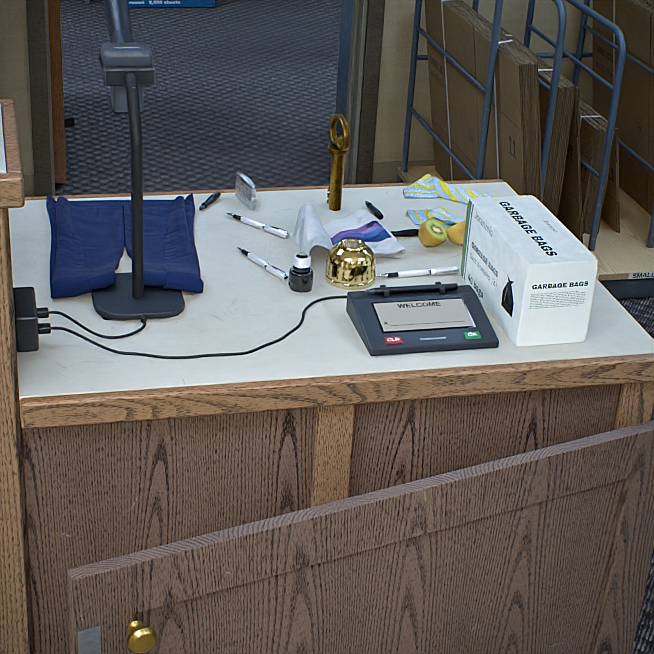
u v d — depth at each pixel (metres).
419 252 2.081
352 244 1.960
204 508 1.796
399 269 2.023
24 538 1.753
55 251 1.999
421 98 4.230
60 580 1.797
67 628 1.836
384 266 2.029
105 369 1.711
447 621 1.782
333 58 5.631
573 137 3.668
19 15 3.828
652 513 1.871
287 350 1.781
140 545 1.800
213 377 1.708
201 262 2.007
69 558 1.783
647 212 4.064
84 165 4.407
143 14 6.084
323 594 1.652
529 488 1.730
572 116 3.642
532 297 1.790
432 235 2.072
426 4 4.007
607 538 1.862
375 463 1.827
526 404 1.839
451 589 1.758
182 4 6.207
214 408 1.692
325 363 1.755
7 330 1.597
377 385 1.732
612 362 1.803
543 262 1.773
